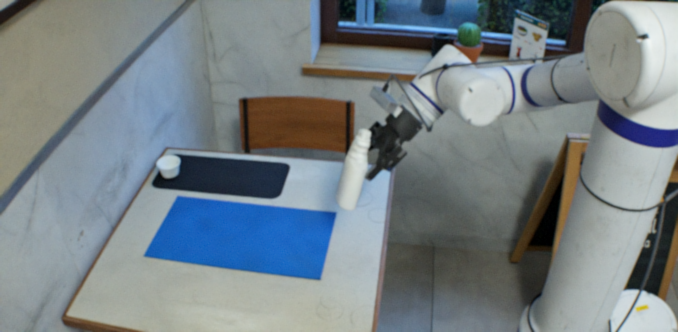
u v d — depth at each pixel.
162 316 1.236
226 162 1.715
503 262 2.424
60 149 1.212
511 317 2.173
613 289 0.730
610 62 0.577
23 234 1.085
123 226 1.480
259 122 1.978
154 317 1.232
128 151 1.560
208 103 2.195
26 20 1.024
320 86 2.136
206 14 2.022
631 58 0.541
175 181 1.638
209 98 2.201
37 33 1.069
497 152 2.196
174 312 1.247
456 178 2.294
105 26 1.353
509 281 2.332
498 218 2.383
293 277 1.342
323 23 2.187
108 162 1.448
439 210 2.400
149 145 1.697
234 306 1.267
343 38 2.213
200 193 1.597
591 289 0.733
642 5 0.541
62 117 1.207
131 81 1.536
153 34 1.623
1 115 0.983
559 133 2.105
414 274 2.375
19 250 1.071
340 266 1.372
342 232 1.470
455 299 2.259
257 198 1.581
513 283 2.322
